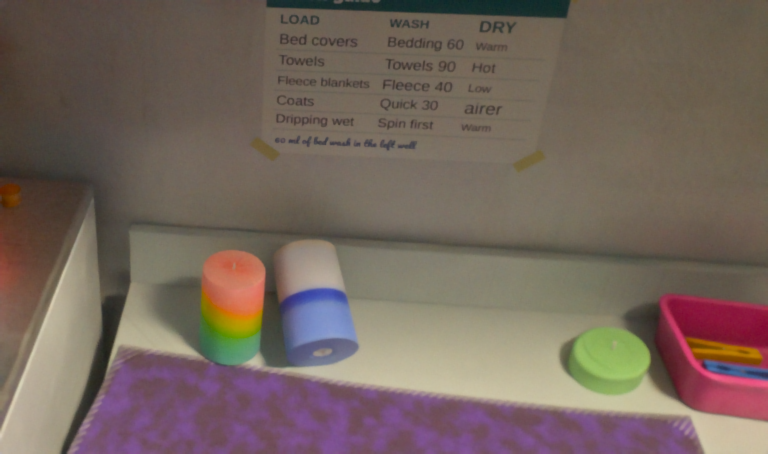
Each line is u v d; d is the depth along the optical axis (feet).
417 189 2.665
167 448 2.230
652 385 2.523
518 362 2.591
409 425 2.334
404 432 2.311
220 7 2.387
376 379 2.502
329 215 2.741
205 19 2.410
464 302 2.818
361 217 2.737
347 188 2.681
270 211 2.749
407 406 2.397
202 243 2.763
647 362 2.509
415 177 2.642
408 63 2.434
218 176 2.691
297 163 2.645
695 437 2.334
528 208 2.674
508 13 2.334
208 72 2.498
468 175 2.625
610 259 2.716
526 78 2.433
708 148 2.517
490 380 2.517
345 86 2.487
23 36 2.478
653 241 2.708
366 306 2.807
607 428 2.351
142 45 2.466
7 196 2.373
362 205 2.712
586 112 2.482
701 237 2.687
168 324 2.689
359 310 2.787
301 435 2.287
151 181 2.719
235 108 2.556
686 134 2.497
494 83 2.449
